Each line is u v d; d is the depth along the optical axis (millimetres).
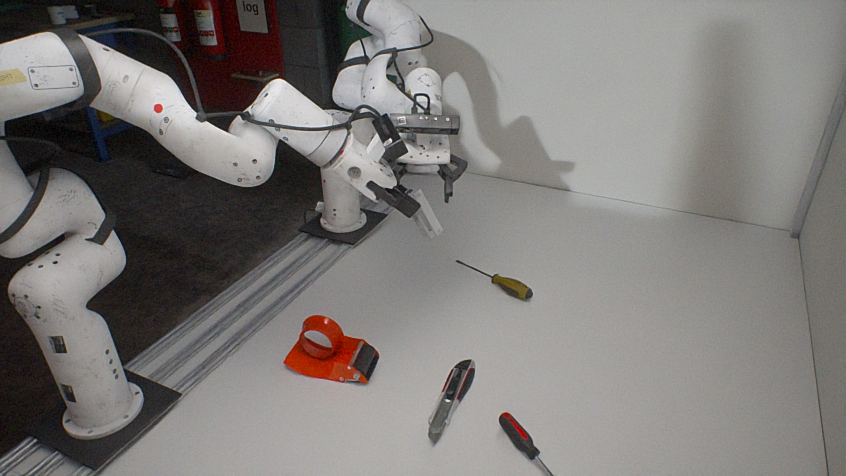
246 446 975
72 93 717
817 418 1009
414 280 1394
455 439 981
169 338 1190
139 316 2488
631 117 1622
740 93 1475
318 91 3529
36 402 2065
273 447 972
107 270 920
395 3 1304
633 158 1672
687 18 1452
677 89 1537
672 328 1224
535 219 1650
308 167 3850
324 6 3352
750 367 1120
